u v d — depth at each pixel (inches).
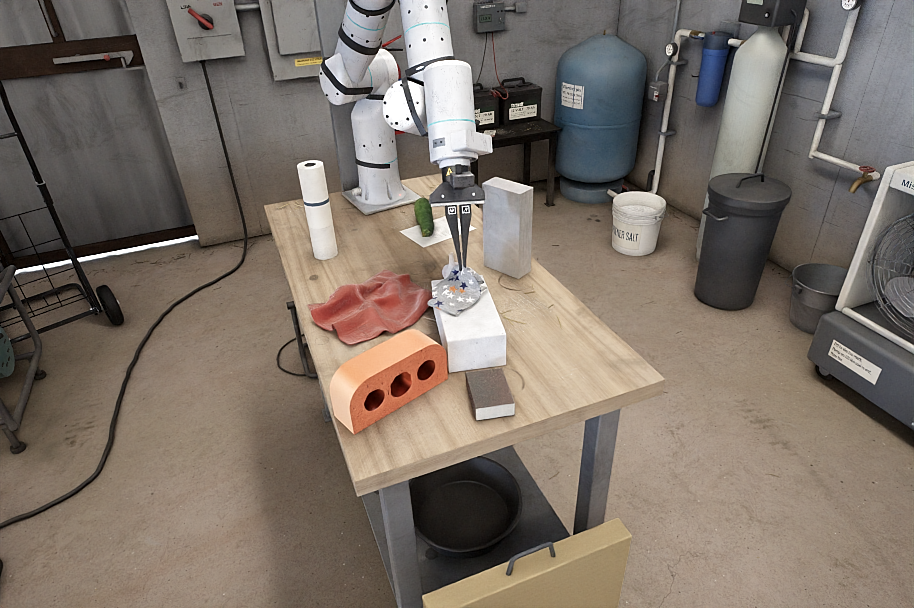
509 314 52.14
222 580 68.95
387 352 41.65
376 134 68.26
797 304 102.77
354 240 65.37
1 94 92.48
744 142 108.25
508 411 41.34
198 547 72.75
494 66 144.62
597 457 49.39
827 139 105.84
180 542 73.44
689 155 138.59
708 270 108.42
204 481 81.36
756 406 89.06
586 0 144.98
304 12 118.13
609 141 141.03
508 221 54.64
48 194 103.30
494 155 156.68
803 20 101.39
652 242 127.79
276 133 133.50
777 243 121.21
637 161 156.84
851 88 99.72
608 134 140.08
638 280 120.32
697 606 64.13
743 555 68.90
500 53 143.57
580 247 133.01
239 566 70.37
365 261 61.26
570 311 52.15
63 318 117.23
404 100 48.08
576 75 135.66
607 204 151.61
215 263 133.73
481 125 142.50
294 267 60.82
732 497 75.66
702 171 135.94
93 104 123.72
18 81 117.17
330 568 69.67
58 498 79.10
